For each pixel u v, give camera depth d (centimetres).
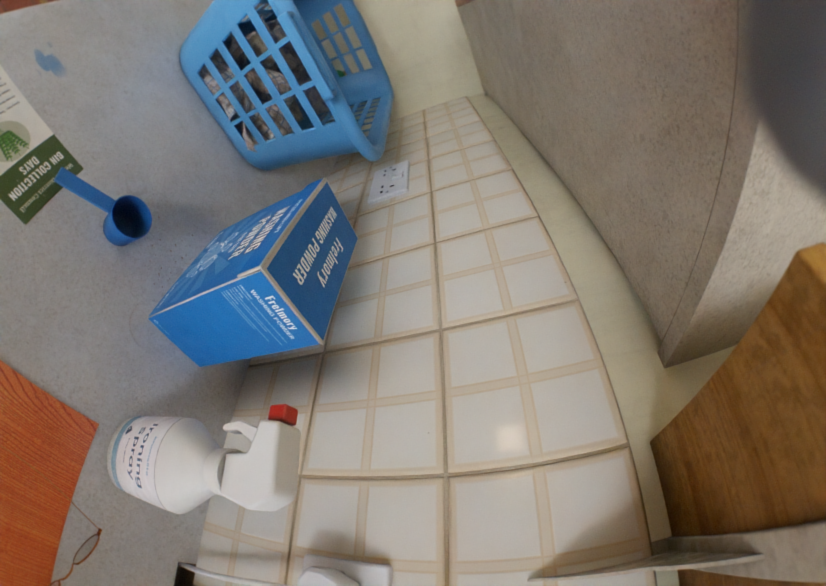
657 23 10.1
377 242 50.9
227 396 38.3
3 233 14.3
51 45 15.5
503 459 23.2
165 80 33.6
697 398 12.3
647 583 12.6
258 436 17.0
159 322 29.7
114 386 23.8
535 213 41.0
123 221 27.6
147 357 28.4
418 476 25.1
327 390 35.0
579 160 32.0
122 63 25.9
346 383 34.7
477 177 53.0
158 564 20.6
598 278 31.2
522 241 38.4
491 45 51.3
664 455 16.5
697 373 20.4
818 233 9.8
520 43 34.7
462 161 59.1
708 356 20.7
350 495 25.8
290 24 27.6
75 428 18.5
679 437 14.4
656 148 16.1
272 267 24.4
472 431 25.9
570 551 16.6
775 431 6.3
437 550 20.2
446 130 74.7
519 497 20.7
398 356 34.4
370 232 53.9
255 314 27.1
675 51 10.0
